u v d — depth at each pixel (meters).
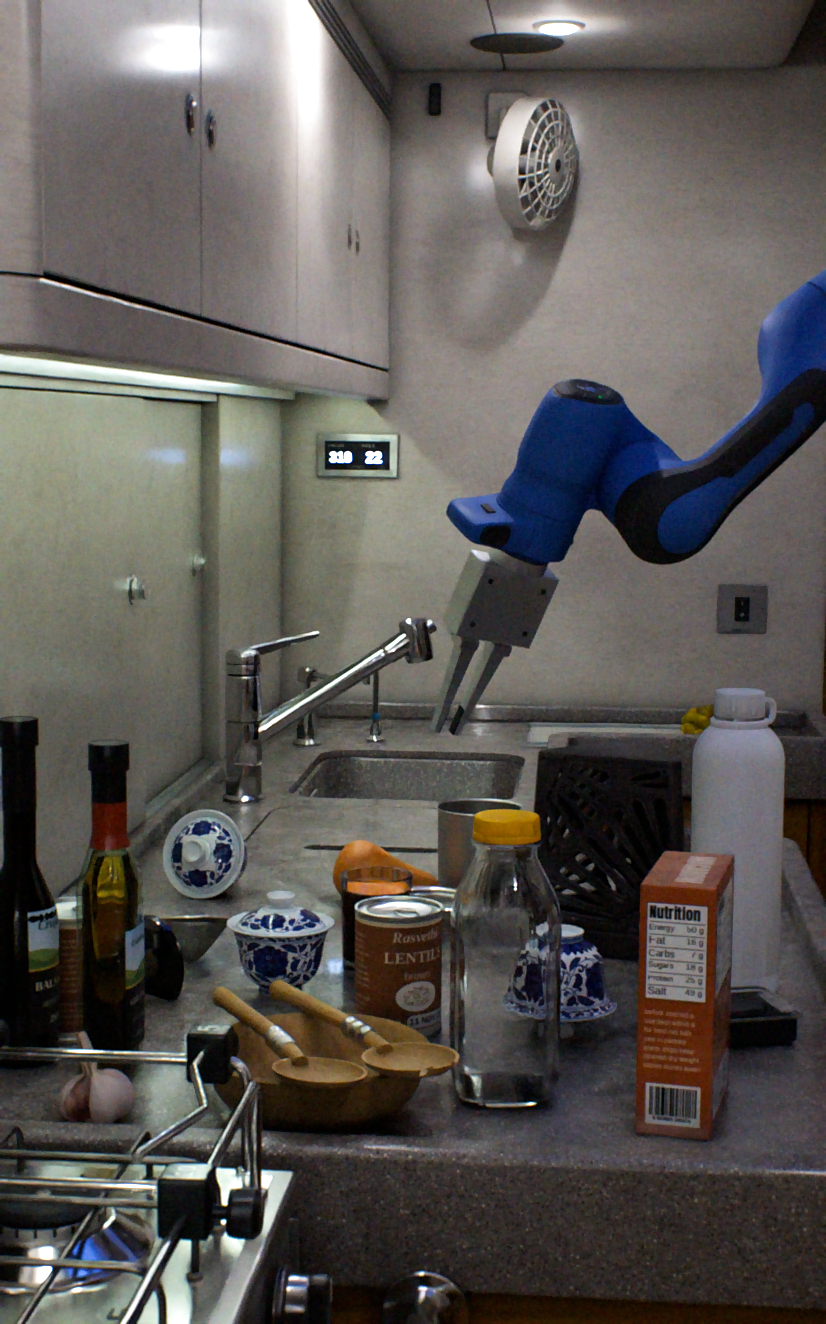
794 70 3.365
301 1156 1.344
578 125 3.410
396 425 3.499
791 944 2.002
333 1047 1.565
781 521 3.453
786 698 3.487
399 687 3.551
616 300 3.437
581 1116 1.495
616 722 3.499
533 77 3.408
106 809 1.545
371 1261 1.348
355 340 2.994
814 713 3.437
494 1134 1.455
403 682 3.550
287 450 3.522
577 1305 1.353
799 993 1.828
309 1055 1.562
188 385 2.598
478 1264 1.341
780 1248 1.319
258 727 2.734
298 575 3.546
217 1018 1.735
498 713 3.517
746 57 3.262
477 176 3.436
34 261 1.305
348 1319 1.370
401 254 3.464
